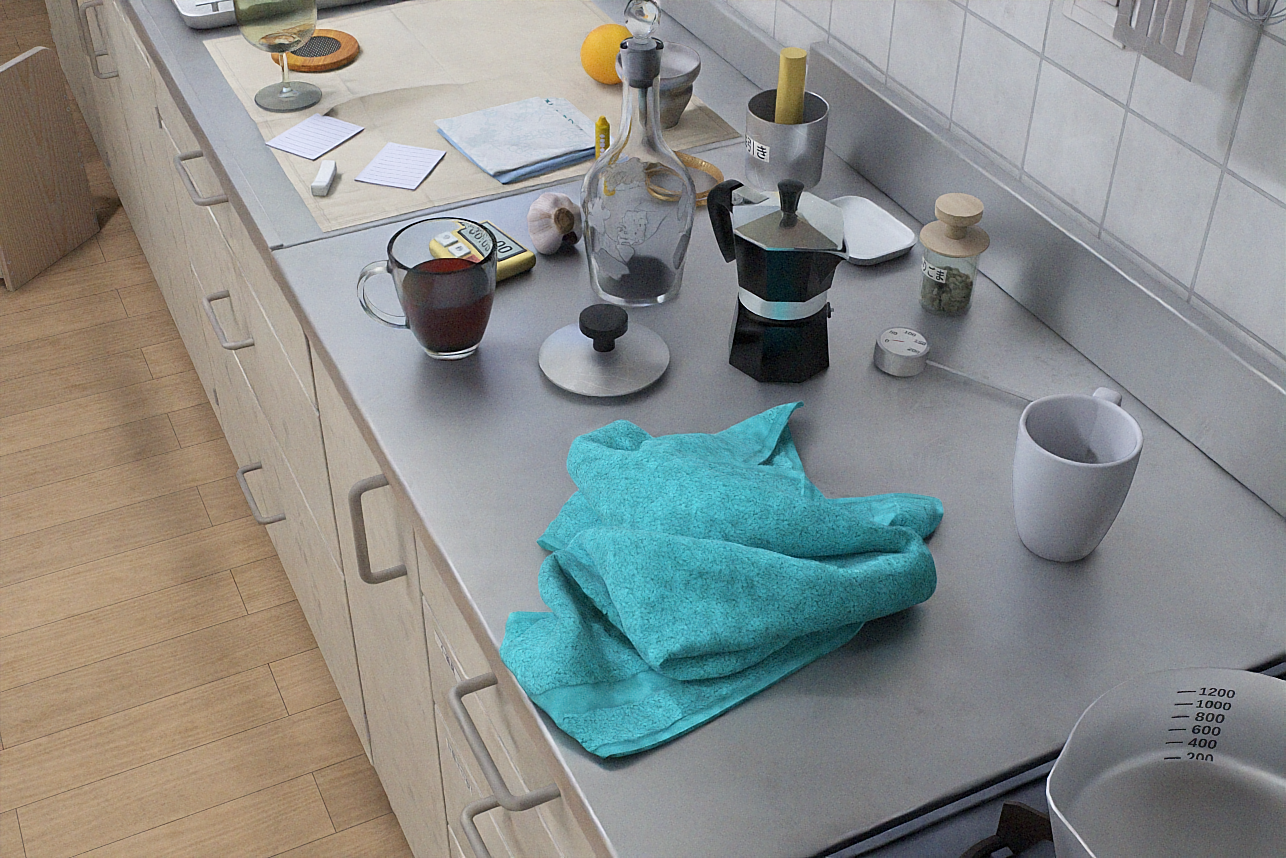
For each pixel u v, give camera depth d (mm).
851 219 1483
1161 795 889
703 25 1795
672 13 1861
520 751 1153
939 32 1403
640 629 1005
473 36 1820
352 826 1968
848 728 986
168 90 1943
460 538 1126
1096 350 1294
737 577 1006
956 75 1397
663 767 960
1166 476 1187
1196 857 857
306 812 1985
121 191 2946
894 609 1040
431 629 1338
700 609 1013
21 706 2124
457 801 1448
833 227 1219
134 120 2398
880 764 963
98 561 2354
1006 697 1008
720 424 1235
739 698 1000
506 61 1766
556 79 1730
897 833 921
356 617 1709
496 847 1336
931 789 948
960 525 1141
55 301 2920
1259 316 1138
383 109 1666
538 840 1179
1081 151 1269
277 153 1589
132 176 2669
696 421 1238
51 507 2452
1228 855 858
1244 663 1033
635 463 1082
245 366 1984
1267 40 1062
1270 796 882
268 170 1562
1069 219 1304
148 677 2167
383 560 1461
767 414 1213
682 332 1338
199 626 2247
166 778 2027
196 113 1653
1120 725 872
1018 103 1327
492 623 1058
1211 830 871
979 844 909
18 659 2193
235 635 2233
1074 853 784
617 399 1261
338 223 1478
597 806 936
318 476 1678
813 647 1037
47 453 2560
